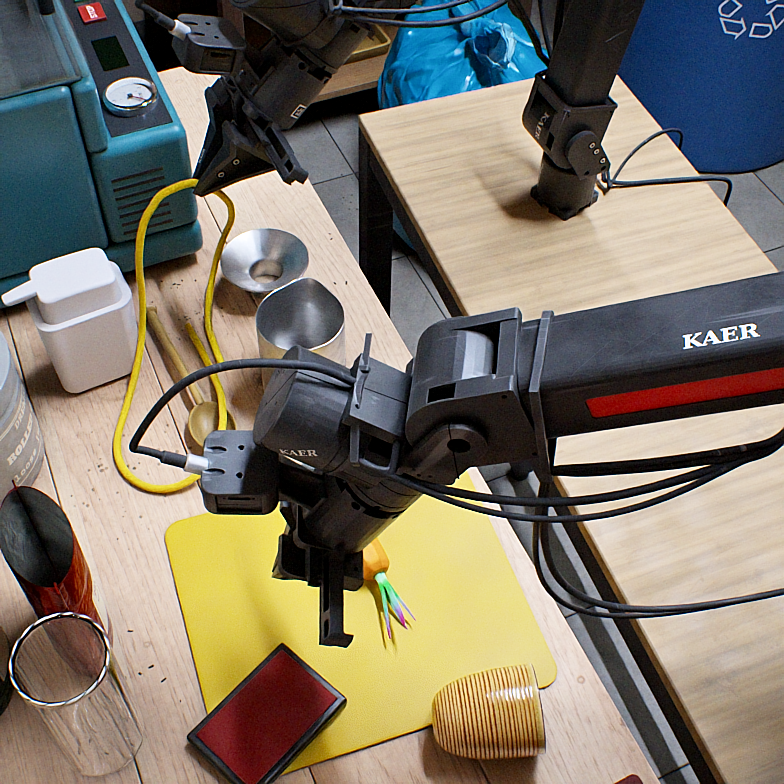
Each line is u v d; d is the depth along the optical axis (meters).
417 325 2.195
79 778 0.773
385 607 0.844
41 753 0.784
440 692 0.774
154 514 0.915
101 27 1.061
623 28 0.950
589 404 0.540
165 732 0.796
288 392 0.582
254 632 0.845
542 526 0.621
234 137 0.842
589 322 0.545
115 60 1.026
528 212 1.121
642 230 1.108
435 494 0.577
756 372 0.504
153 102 0.977
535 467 0.969
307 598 0.865
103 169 0.960
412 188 1.141
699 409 0.530
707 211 1.129
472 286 1.052
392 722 0.802
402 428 0.593
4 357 0.854
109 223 1.012
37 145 0.912
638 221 1.117
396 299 2.239
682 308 0.525
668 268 1.074
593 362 0.527
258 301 1.072
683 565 0.863
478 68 1.992
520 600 0.867
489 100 1.240
